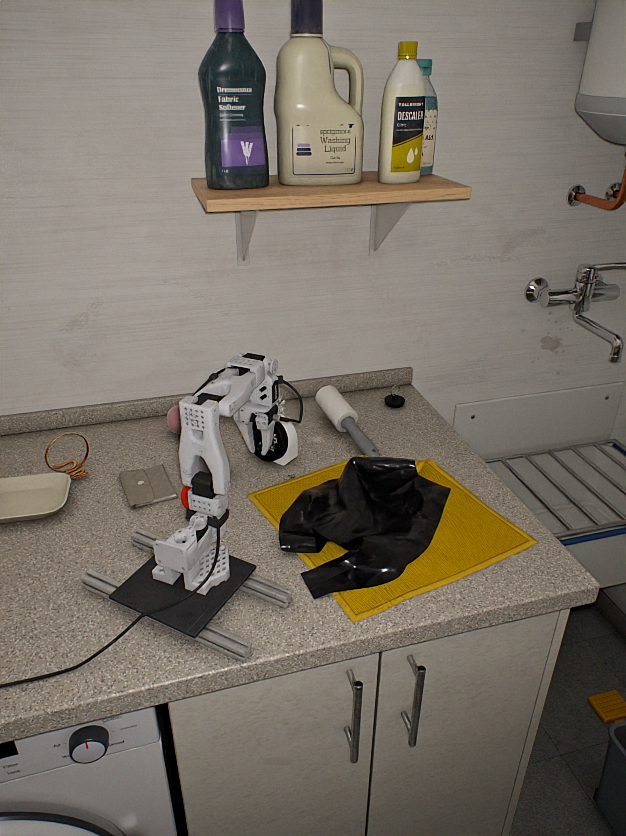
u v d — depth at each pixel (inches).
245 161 41.14
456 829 48.10
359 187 42.83
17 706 29.56
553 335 61.90
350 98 42.33
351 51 44.94
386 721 39.04
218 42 38.10
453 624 34.62
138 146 44.06
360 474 42.24
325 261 51.79
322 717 37.07
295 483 44.99
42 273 46.27
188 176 45.86
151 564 36.30
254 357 37.83
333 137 41.99
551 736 66.53
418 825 46.22
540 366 63.31
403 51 40.75
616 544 58.09
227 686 31.94
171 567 33.59
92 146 43.30
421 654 36.84
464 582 36.63
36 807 35.36
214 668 31.37
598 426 68.86
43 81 40.85
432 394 61.27
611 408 68.10
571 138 52.66
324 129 41.64
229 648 31.64
